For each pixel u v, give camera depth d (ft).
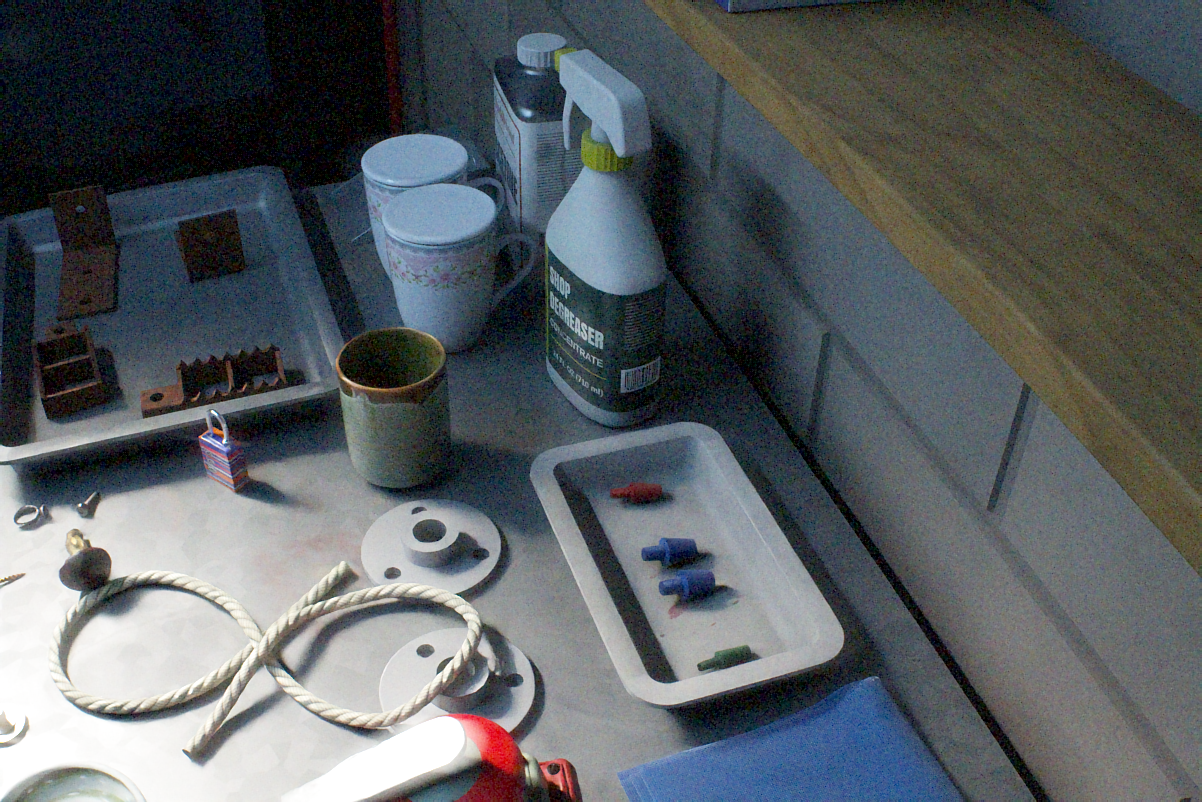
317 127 9.299
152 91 6.215
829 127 1.349
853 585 2.523
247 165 8.609
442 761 1.737
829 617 2.325
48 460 2.723
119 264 3.459
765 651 2.373
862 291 2.554
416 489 2.744
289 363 3.088
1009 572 2.197
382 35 8.123
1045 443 2.020
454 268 2.927
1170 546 1.741
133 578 2.475
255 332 3.193
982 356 2.164
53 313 3.265
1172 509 0.907
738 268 3.158
